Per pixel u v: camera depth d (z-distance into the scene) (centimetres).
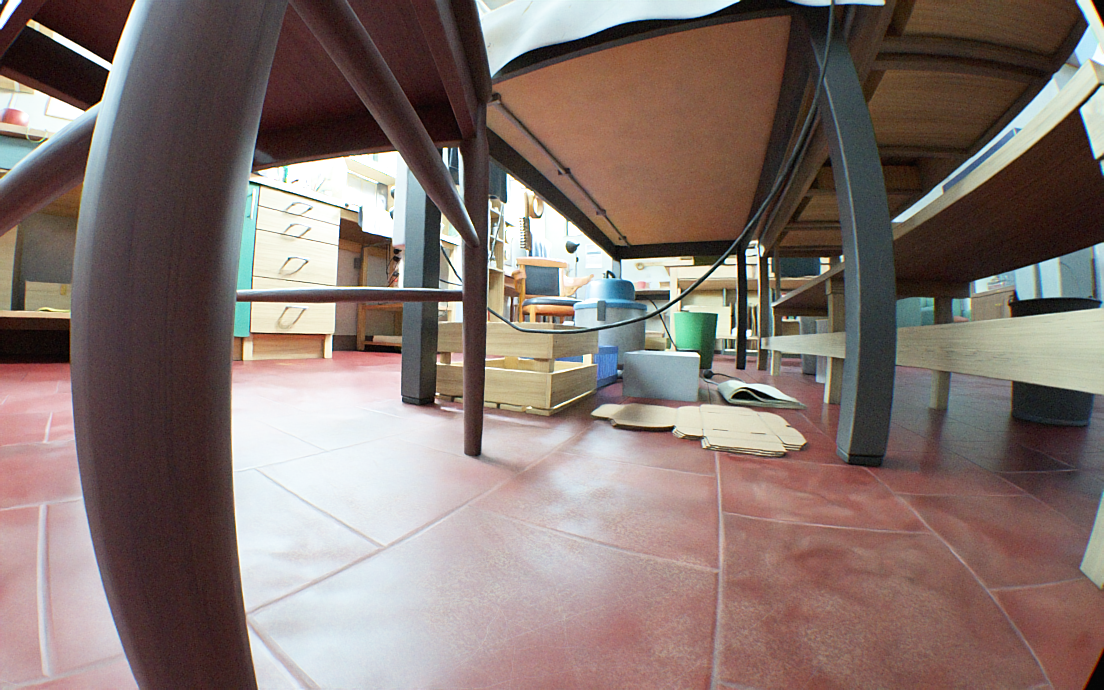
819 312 125.8
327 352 189.1
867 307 30.0
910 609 8.9
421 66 35.8
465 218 32.2
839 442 33.8
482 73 36.6
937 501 17.0
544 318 534.9
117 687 9.0
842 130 30.0
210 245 5.2
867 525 18.2
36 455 28.6
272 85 38.0
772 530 21.5
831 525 19.9
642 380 87.9
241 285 150.3
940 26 17.3
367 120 45.6
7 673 6.9
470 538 25.1
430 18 23.2
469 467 40.1
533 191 123.8
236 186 5.7
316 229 178.3
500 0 201.4
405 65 35.7
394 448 46.2
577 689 11.7
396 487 34.0
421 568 21.3
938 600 8.1
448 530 26.2
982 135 28.3
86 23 21.8
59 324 132.8
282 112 44.1
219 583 5.2
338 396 81.3
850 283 32.9
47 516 19.1
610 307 132.9
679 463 39.0
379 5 26.8
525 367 107.4
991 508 11.6
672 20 43.2
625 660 12.9
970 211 19.3
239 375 106.7
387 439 50.1
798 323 336.8
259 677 11.7
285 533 24.1
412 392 76.0
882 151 52.3
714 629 13.5
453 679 12.7
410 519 27.8
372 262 287.9
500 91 80.8
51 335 129.9
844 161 30.5
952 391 66.4
